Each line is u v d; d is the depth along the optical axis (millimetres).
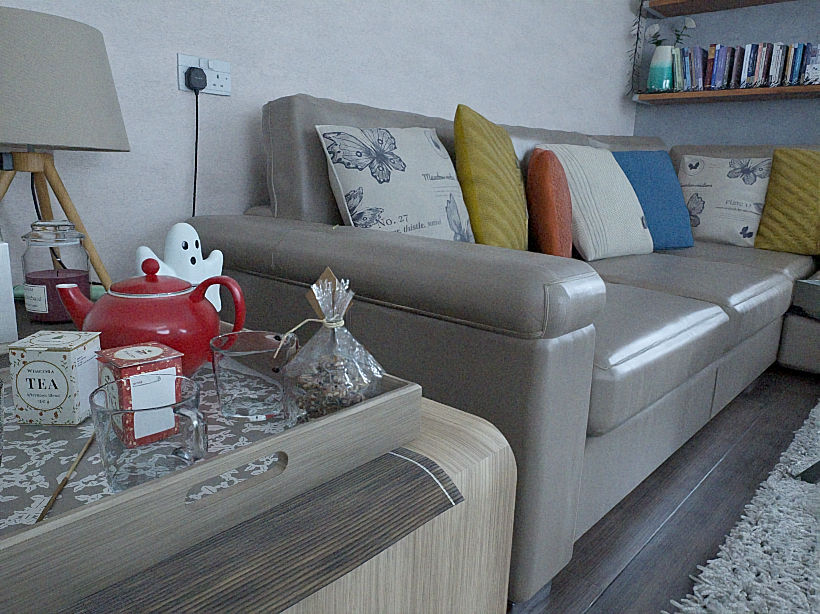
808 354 2214
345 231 1191
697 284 1779
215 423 614
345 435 537
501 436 667
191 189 1595
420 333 1012
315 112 1474
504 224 1654
